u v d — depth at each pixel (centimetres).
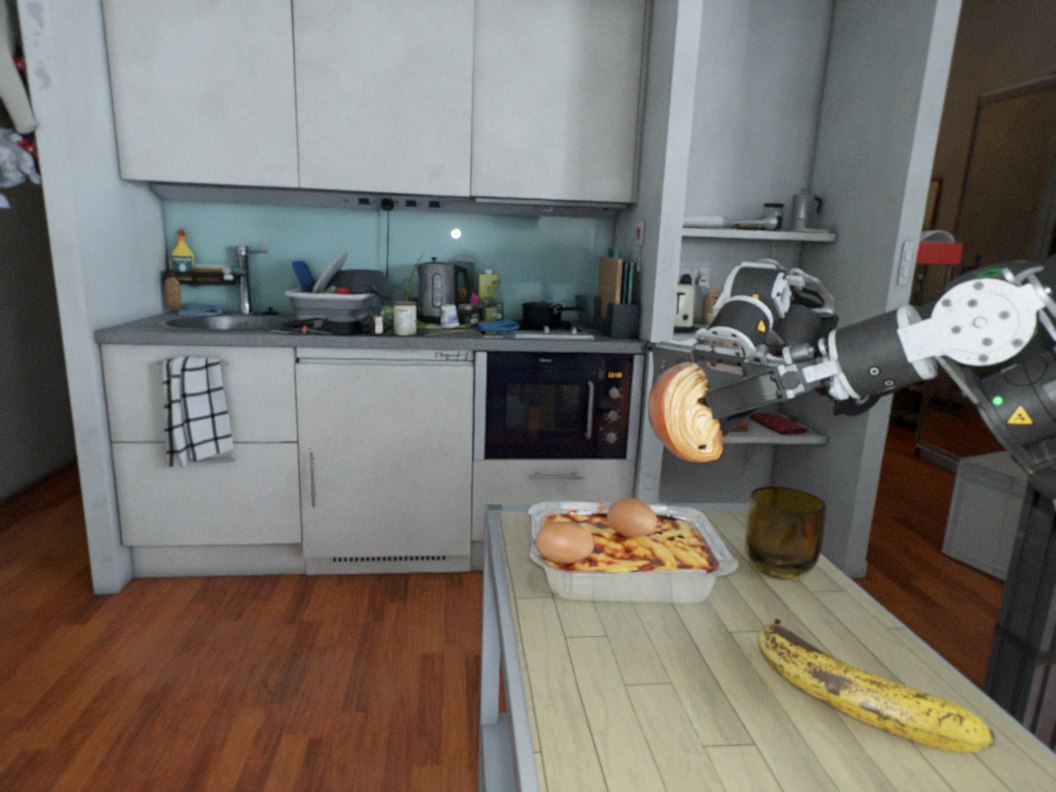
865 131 246.8
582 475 237.8
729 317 68.2
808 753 47.8
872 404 84.3
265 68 223.1
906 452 423.7
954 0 212.0
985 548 266.2
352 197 257.3
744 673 56.4
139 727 168.0
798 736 49.4
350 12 221.4
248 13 218.9
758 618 64.8
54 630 206.6
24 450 311.6
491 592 91.0
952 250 241.8
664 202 217.0
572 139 238.7
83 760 157.3
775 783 45.0
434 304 257.3
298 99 226.3
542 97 234.3
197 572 241.0
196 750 161.2
